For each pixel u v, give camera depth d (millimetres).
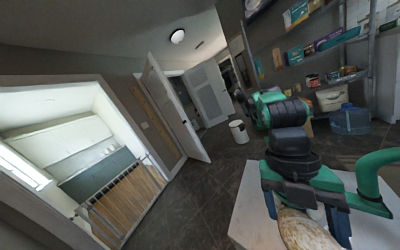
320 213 348
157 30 1613
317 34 1400
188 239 1007
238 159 1592
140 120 1736
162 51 2186
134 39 1558
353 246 309
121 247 1264
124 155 3283
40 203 936
